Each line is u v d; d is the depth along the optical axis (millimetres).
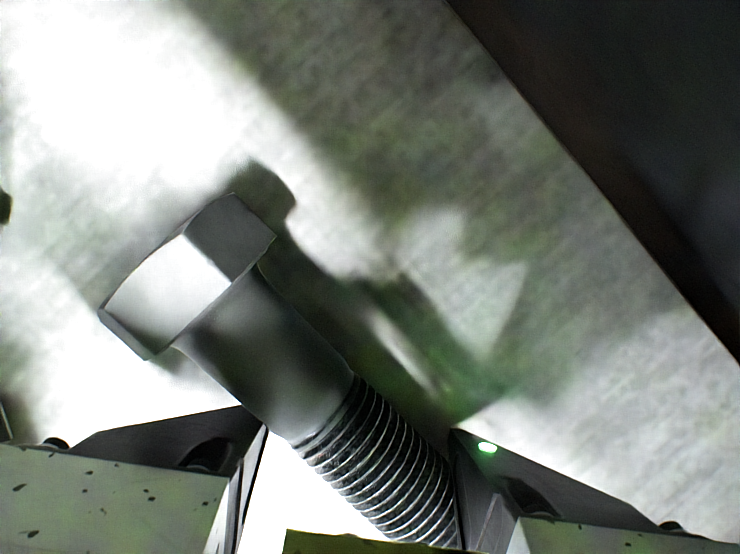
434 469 152
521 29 166
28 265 159
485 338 169
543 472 136
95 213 158
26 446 102
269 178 159
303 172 160
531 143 162
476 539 124
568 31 146
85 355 163
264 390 135
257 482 171
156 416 167
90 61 153
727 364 174
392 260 164
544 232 165
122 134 156
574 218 165
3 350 162
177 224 160
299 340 139
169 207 159
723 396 175
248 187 159
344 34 155
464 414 172
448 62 157
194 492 94
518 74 191
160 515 89
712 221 157
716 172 138
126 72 153
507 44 181
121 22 152
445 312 167
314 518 174
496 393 171
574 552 95
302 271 163
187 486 95
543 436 174
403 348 168
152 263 120
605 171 191
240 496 119
